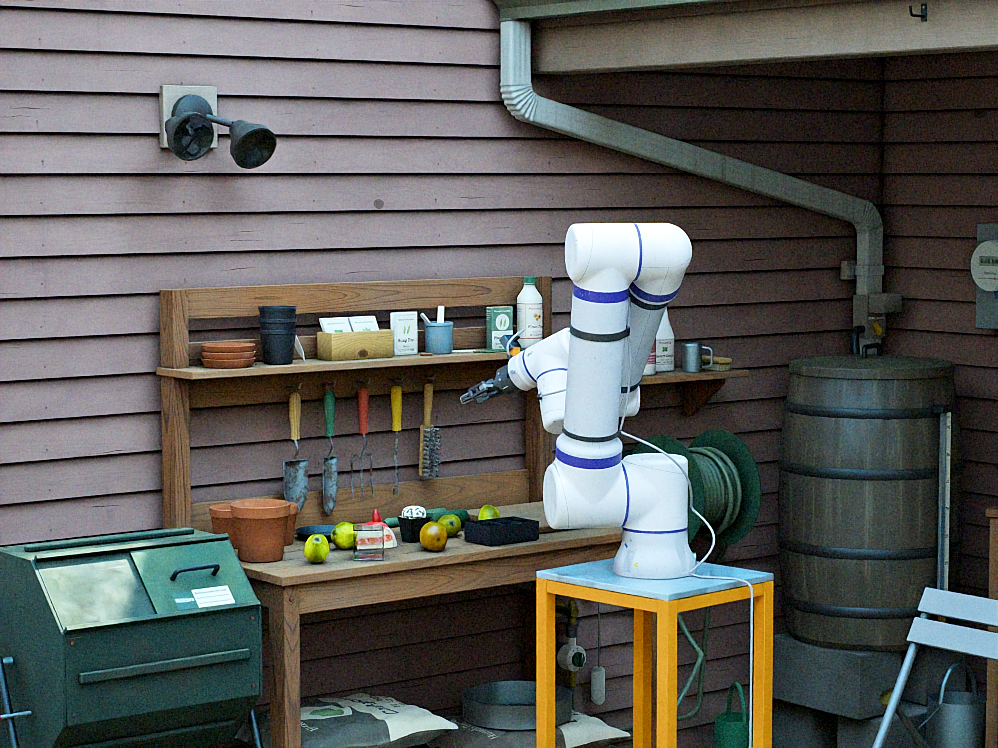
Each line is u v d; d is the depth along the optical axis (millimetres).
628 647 6823
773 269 7078
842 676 6695
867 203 7199
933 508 6665
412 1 6162
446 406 6328
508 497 6412
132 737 5081
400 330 6051
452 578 5608
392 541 5686
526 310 6288
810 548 6720
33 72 5475
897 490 6617
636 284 5216
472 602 6440
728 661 7090
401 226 6190
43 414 5550
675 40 5913
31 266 5513
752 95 6978
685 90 6805
